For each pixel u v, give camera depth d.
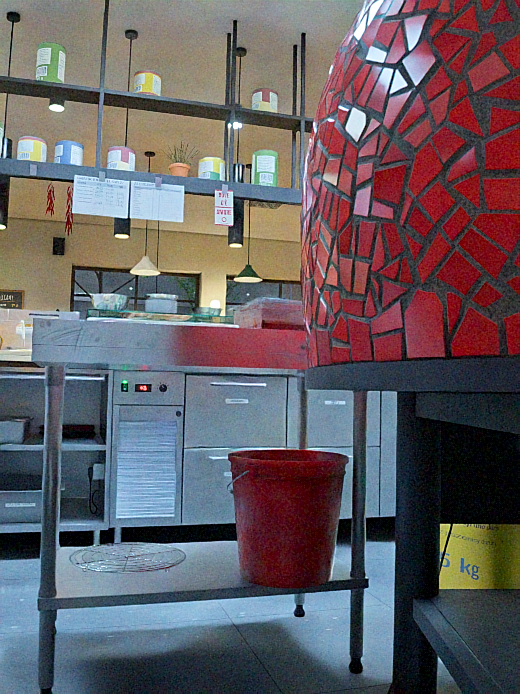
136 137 5.680
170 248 9.057
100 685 1.658
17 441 2.905
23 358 2.820
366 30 0.906
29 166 3.415
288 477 1.665
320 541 1.701
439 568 1.564
